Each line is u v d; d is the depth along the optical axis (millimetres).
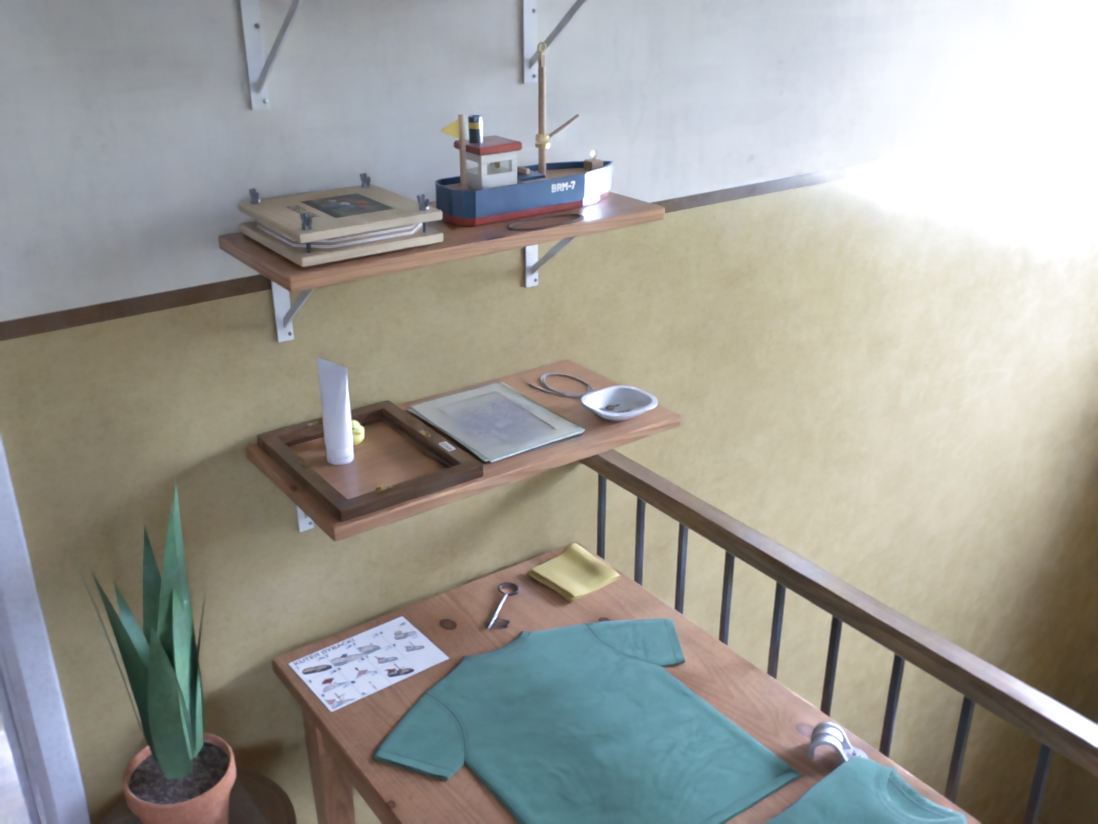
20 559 1438
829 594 1547
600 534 2030
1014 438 2991
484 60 1614
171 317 1464
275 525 1673
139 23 1316
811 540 2566
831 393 2414
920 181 2344
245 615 1696
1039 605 3469
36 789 1584
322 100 1486
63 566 1493
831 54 2048
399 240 1376
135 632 1444
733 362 2181
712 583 2392
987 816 3818
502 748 1531
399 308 1672
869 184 2245
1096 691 3971
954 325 2618
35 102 1278
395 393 1722
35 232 1327
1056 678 3763
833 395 2421
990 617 3286
